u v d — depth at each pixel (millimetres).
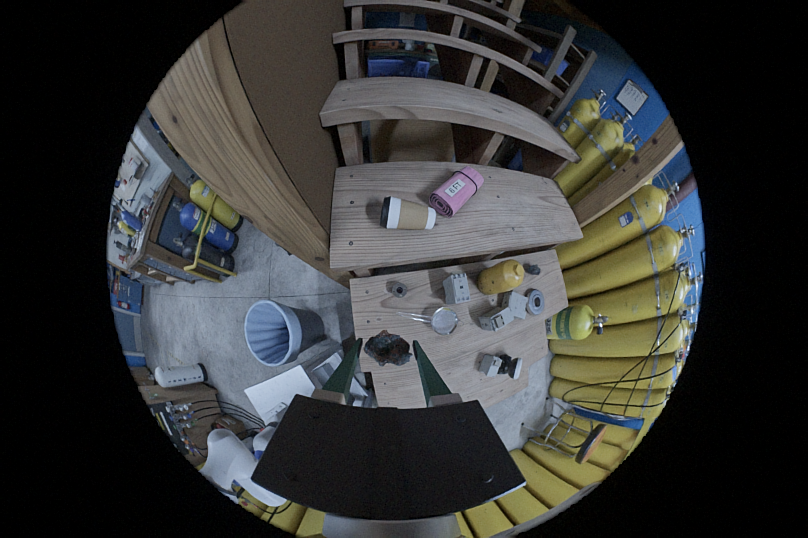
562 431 488
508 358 576
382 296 487
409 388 545
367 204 377
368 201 380
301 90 149
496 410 808
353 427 60
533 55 462
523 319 497
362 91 283
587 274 694
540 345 631
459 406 80
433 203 377
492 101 350
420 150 1279
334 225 353
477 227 385
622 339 330
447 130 1091
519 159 1321
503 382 713
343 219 359
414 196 396
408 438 56
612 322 451
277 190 152
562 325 567
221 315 809
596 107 292
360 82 313
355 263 330
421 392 542
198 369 472
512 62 240
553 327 626
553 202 469
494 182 448
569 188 781
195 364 479
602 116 392
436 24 293
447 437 56
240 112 61
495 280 422
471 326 479
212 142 58
